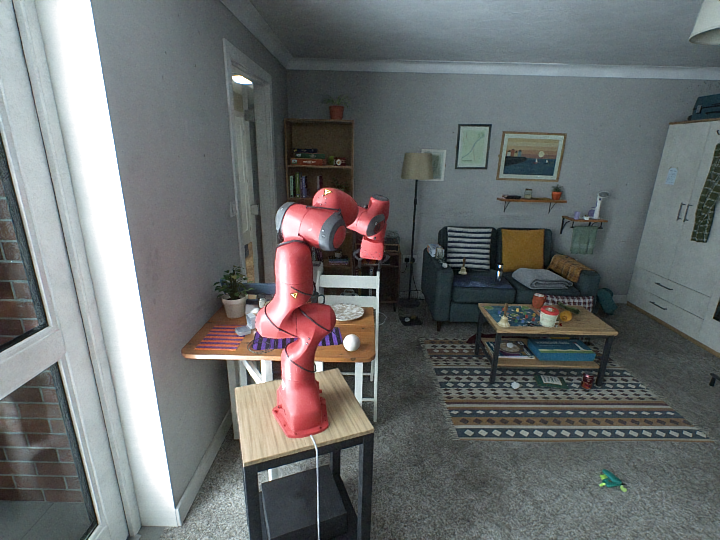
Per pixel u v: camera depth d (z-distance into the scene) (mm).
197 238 1718
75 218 1186
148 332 1342
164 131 1416
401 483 1827
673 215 3485
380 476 1863
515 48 2952
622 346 3209
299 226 1057
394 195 3838
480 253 3602
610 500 1763
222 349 1549
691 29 2426
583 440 2130
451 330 3425
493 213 3887
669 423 2280
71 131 1125
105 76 1091
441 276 3184
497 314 2708
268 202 3110
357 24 2484
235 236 2222
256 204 3210
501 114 3604
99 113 1109
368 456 1261
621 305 4102
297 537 1343
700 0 1982
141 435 1454
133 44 1218
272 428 1225
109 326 1316
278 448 1144
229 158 2095
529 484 1838
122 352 1346
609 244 3977
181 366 1594
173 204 1495
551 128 3639
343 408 1329
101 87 1088
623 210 3870
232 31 2095
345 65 3471
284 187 3532
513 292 3220
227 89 2023
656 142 3671
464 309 3289
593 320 2653
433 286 3320
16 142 1005
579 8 2128
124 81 1177
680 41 2678
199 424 1786
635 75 3489
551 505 1730
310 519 1369
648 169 3747
